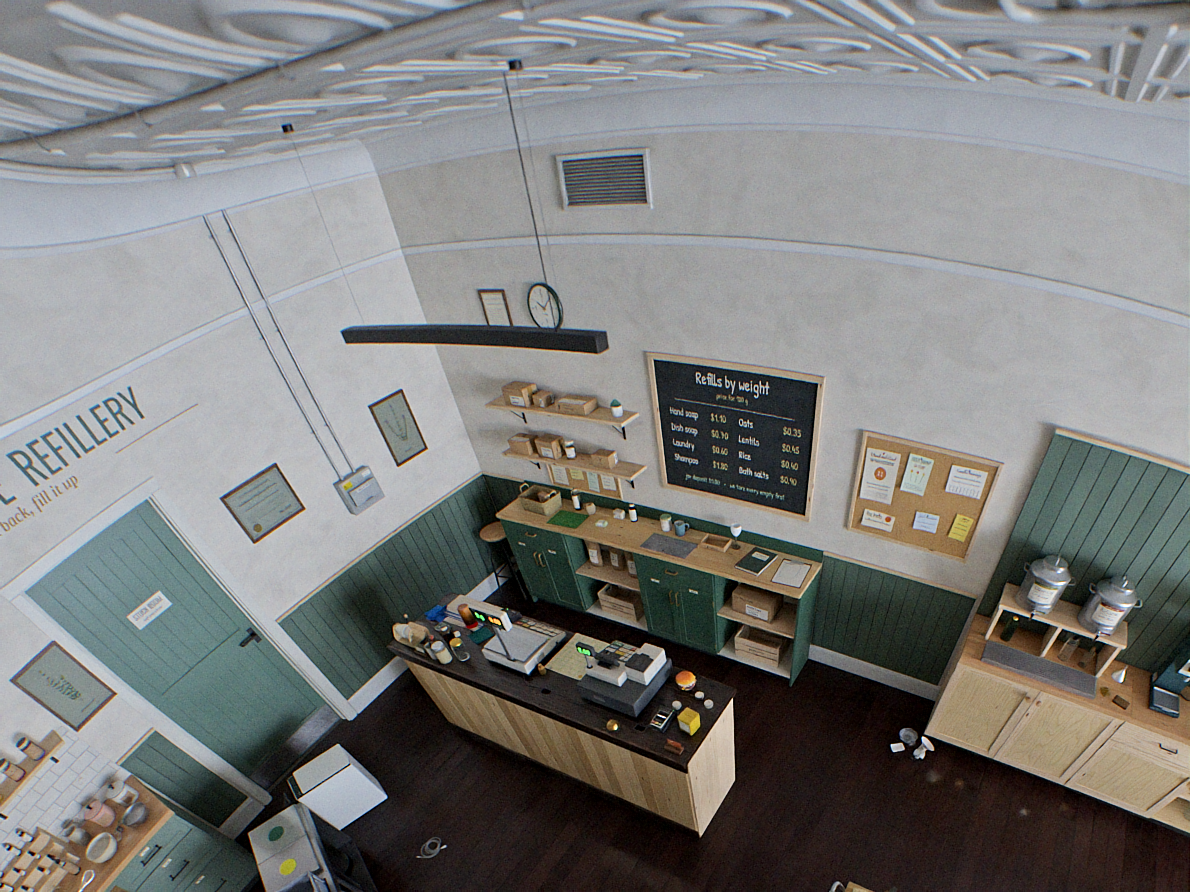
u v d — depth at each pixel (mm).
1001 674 3048
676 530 3721
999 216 1755
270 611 3172
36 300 1530
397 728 4010
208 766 3151
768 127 1776
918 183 1773
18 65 719
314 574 3348
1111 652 2882
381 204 2546
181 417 2241
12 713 2000
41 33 619
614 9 669
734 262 2310
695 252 2333
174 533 2516
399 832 3506
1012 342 2116
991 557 3003
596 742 2983
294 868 2652
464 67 972
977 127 1516
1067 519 2602
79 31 604
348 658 3839
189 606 2767
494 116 1954
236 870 3078
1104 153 1417
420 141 2163
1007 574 3007
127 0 534
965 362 2270
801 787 3683
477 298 2953
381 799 3616
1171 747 2893
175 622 2726
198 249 1907
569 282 2682
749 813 3573
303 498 3064
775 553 3638
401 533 3814
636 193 2171
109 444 1988
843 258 2123
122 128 902
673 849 3431
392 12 580
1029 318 2010
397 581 3963
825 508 3237
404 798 3656
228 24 584
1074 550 2711
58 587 2075
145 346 1927
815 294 2297
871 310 2258
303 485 3028
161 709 2818
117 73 725
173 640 2753
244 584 2951
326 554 3367
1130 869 3322
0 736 1972
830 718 4019
